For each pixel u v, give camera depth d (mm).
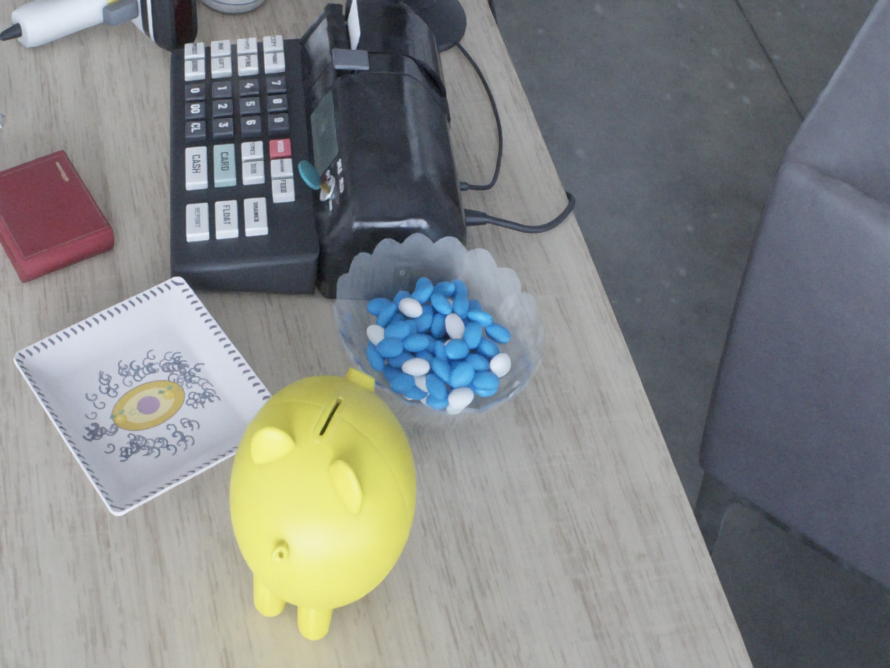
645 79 3664
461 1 1904
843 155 2294
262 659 1296
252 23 1815
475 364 1455
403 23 1693
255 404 1434
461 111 1773
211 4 1814
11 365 1445
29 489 1363
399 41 1672
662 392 3052
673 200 3410
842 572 2843
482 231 1657
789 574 2822
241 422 1431
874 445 2307
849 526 2386
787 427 2374
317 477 1248
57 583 1308
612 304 3181
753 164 3534
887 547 2365
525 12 3752
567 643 1354
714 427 2445
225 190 1584
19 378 1437
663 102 3620
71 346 1441
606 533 1435
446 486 1440
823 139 2284
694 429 3006
